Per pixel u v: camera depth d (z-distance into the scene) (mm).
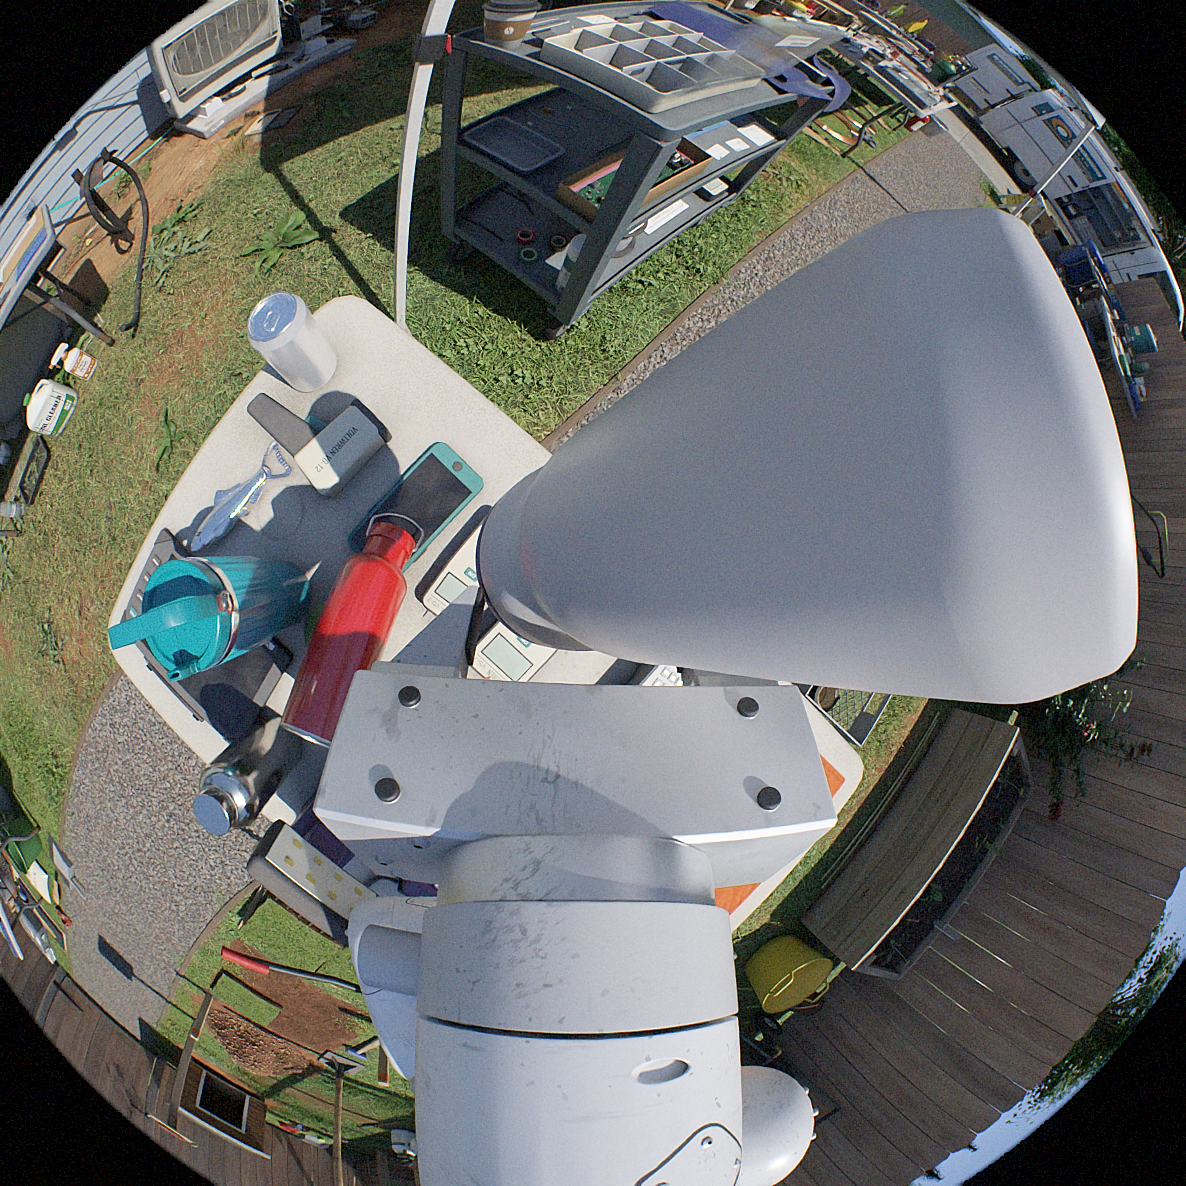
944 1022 994
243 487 462
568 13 374
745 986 1650
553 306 1096
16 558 790
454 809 100
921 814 1557
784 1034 1646
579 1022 58
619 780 109
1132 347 1387
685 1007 63
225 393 1057
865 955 1264
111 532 971
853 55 686
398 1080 1296
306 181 1008
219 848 1119
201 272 962
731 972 78
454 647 161
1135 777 907
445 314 1196
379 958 82
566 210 715
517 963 68
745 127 808
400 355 508
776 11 1358
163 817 1058
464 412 532
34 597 852
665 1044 56
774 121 1396
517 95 1123
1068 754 1303
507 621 186
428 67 359
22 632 824
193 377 1017
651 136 453
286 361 381
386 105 1021
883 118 1586
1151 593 1229
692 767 112
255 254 995
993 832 1507
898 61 787
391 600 443
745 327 57
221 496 458
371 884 526
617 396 1330
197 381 1020
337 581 430
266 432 476
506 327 1240
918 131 1716
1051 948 795
